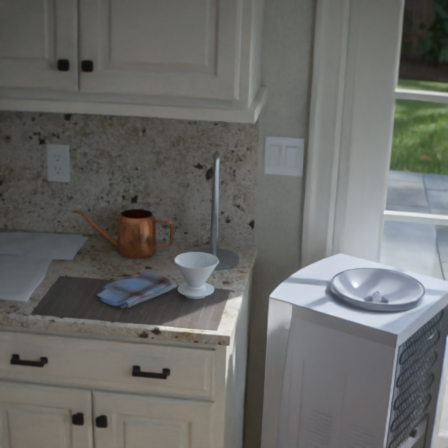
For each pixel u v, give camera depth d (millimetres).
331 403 2466
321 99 2644
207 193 2793
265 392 2575
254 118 2360
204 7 2258
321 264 2679
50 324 2333
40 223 2897
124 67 2353
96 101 2406
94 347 2369
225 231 2836
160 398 2409
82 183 2827
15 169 2833
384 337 2305
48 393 2438
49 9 2311
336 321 2368
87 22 2305
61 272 2607
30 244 2793
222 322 2352
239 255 2775
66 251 2750
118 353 2363
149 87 2356
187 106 2381
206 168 2761
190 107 2372
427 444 2818
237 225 2823
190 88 2345
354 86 2669
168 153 2756
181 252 2779
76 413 2452
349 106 2655
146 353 2357
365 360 2362
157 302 2443
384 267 2678
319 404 2489
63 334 2384
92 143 2771
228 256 2725
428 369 2611
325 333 2402
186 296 2480
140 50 2321
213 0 2257
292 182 2769
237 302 2466
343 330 2366
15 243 2797
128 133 2745
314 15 2560
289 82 2647
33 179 2840
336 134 2680
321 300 2448
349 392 2422
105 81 2363
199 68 2331
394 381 2398
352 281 2571
